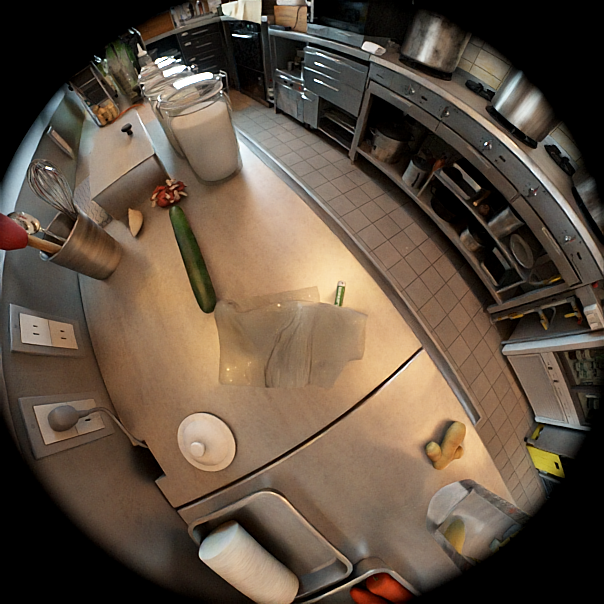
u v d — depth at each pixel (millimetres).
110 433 193
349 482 212
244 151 360
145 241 305
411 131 1047
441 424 230
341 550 179
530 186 491
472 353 1021
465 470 206
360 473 216
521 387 942
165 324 267
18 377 112
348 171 1368
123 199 294
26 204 190
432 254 1189
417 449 222
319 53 786
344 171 1367
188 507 196
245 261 292
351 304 276
